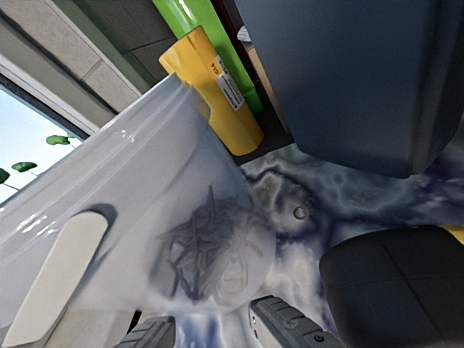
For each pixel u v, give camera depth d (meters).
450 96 0.130
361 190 0.202
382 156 0.172
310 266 0.178
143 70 0.500
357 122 0.162
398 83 0.120
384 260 0.083
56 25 0.352
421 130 0.142
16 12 0.342
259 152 0.361
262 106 0.461
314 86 0.164
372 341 0.077
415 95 0.119
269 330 0.081
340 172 0.232
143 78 0.486
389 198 0.182
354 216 0.187
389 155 0.166
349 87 0.142
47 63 0.360
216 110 0.314
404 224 0.163
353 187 0.209
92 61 0.391
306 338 0.072
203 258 0.223
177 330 0.206
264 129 0.412
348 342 0.088
